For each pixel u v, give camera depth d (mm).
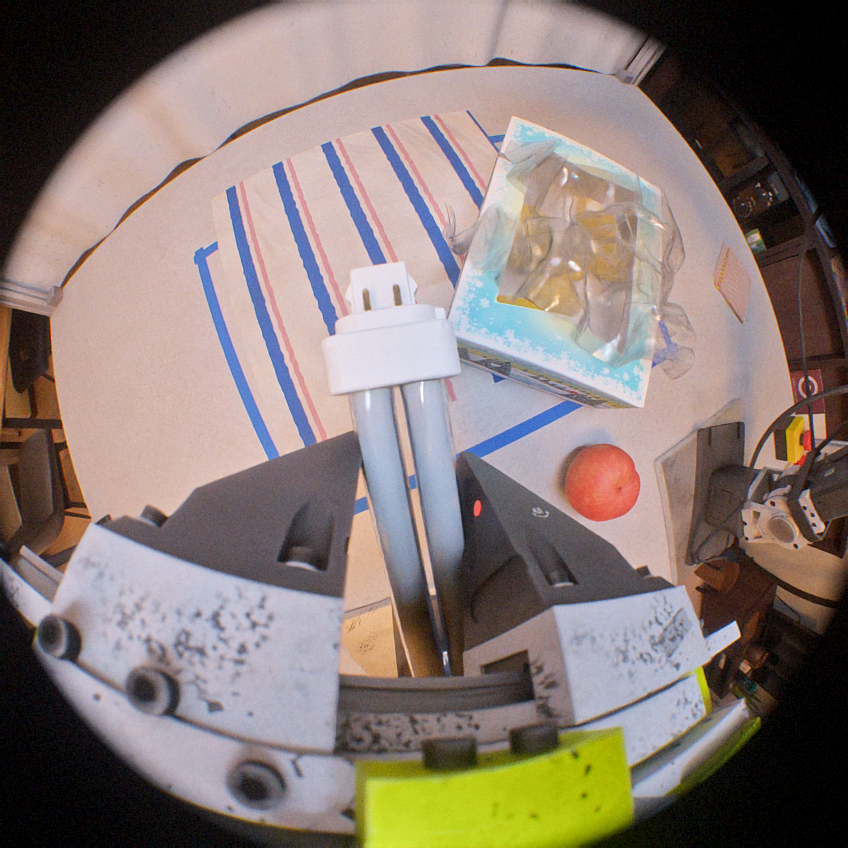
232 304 304
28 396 905
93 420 302
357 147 299
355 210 306
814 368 377
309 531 52
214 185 292
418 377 73
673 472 326
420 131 301
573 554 60
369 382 72
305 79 245
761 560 966
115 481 310
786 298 400
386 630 321
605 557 60
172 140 230
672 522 331
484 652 57
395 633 311
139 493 313
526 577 53
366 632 320
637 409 335
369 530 329
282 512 51
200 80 162
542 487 334
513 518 70
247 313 307
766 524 214
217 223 297
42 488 587
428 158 304
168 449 312
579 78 299
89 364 297
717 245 329
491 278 231
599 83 301
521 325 234
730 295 330
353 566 330
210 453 316
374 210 305
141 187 264
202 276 302
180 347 306
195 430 313
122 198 256
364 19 171
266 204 299
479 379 323
